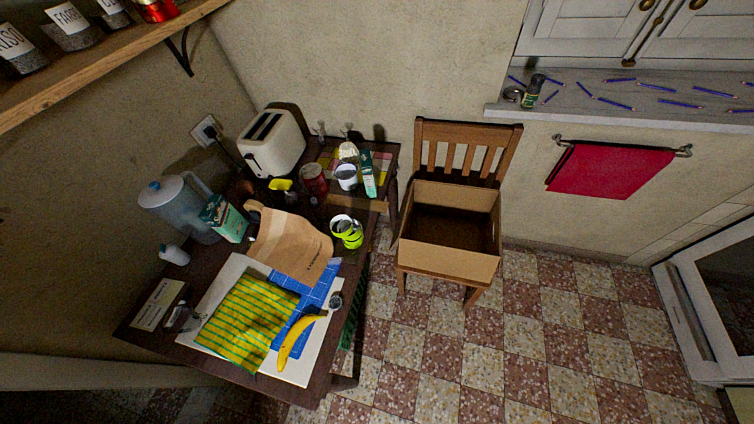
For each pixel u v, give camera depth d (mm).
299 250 858
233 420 1210
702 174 913
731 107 769
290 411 1210
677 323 1195
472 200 1090
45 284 637
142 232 831
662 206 1072
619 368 1183
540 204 1250
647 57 900
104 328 772
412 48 822
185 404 1267
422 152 1174
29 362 620
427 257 940
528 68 1013
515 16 689
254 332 704
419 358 1285
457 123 1003
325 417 1183
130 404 1291
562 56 969
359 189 1003
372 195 957
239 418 1213
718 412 1065
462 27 741
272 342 699
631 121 790
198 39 906
